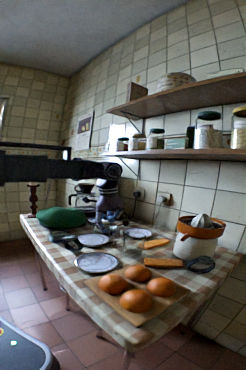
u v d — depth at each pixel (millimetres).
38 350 375
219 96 512
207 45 547
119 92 1056
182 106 669
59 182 1930
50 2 516
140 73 894
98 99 1259
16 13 562
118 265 480
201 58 592
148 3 562
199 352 517
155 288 334
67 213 790
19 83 1410
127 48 957
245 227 565
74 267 447
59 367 374
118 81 1058
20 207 1776
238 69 385
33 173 348
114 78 1091
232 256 538
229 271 449
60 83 1693
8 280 1038
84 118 1413
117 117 1086
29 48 1037
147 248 599
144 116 871
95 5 585
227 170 611
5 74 1276
